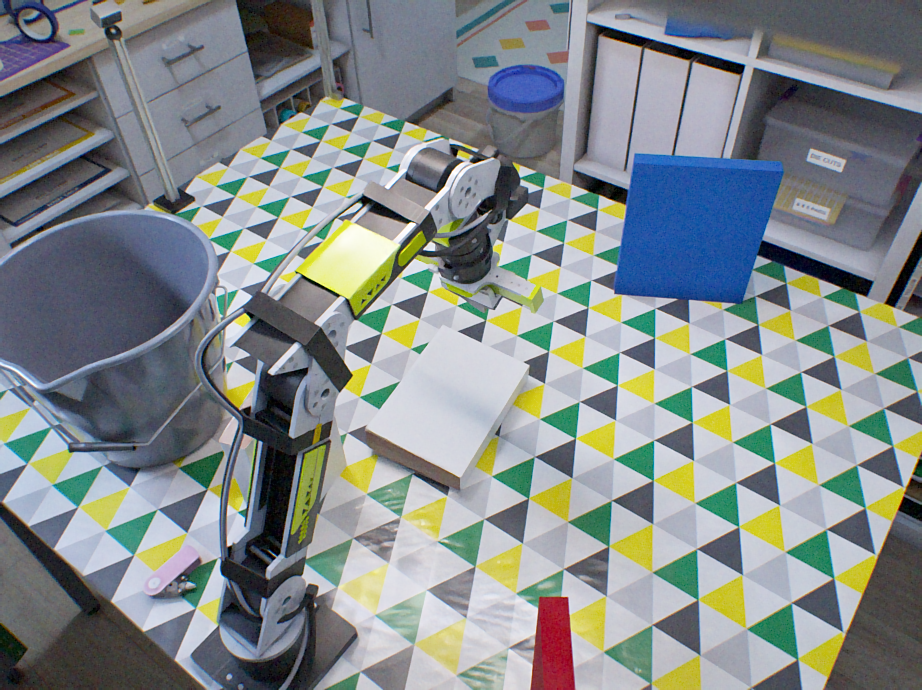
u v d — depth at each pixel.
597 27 1.641
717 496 1.062
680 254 1.263
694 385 1.200
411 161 0.778
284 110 2.805
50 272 1.085
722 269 1.273
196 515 1.065
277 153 1.685
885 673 1.737
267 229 1.501
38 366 1.079
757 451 1.112
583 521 1.041
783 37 0.069
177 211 1.545
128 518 1.064
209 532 1.046
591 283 1.368
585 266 1.400
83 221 1.082
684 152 1.679
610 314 1.313
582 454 1.117
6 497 1.094
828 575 0.979
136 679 1.774
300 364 0.679
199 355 0.701
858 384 1.192
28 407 1.207
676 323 1.294
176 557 1.003
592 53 1.674
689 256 1.264
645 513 1.047
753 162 1.145
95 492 1.095
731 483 1.076
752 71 1.443
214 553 1.024
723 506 1.051
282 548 0.798
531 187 1.572
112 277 1.145
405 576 0.994
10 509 1.088
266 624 0.819
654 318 1.303
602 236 1.457
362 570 1.001
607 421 1.156
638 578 0.983
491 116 3.432
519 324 1.302
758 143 1.723
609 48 1.638
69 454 1.142
